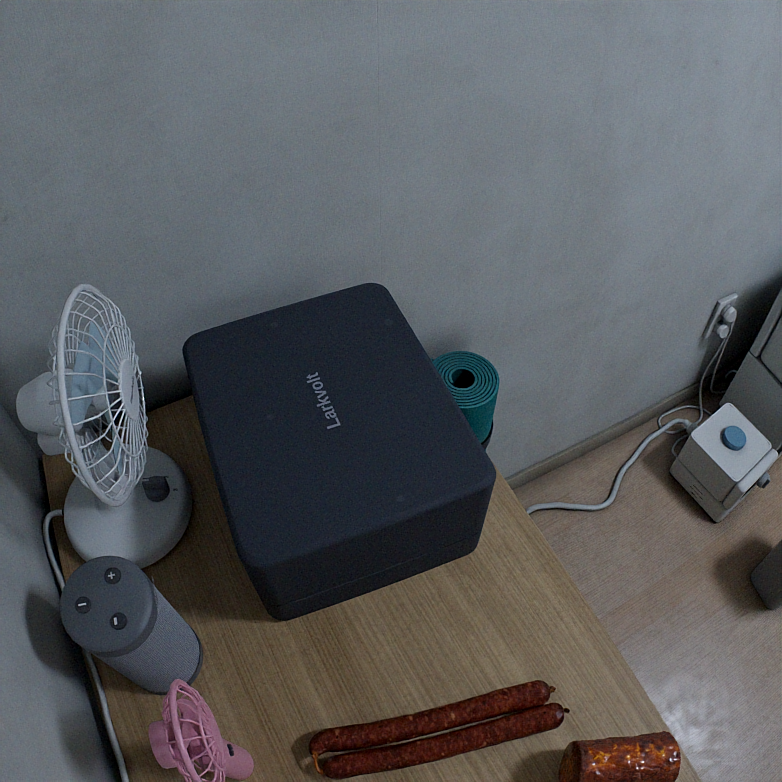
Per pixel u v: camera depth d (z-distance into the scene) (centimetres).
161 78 48.0
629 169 84.9
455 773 49.8
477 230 81.1
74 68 43.0
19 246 52.6
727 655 119.2
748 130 89.9
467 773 49.7
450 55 59.2
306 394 59.0
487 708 51.6
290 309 66.1
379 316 65.3
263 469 53.9
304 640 58.3
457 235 80.2
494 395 88.5
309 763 50.5
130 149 51.8
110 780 47.4
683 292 120.2
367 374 60.4
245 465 54.2
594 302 106.9
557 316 104.7
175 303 67.7
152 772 48.9
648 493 147.0
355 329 64.1
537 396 122.0
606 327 115.3
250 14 47.1
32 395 48.4
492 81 63.9
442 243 80.1
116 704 53.0
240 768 45.7
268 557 48.8
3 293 55.2
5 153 45.1
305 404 58.3
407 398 58.6
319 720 53.2
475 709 51.6
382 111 61.4
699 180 94.4
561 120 72.5
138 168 53.7
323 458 54.6
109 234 57.3
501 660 56.7
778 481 147.3
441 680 55.7
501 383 112.1
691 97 78.3
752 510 142.3
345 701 54.4
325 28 51.4
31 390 48.7
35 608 51.7
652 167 86.7
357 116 60.6
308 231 69.2
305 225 68.4
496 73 63.3
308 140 60.3
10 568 49.6
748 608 125.8
